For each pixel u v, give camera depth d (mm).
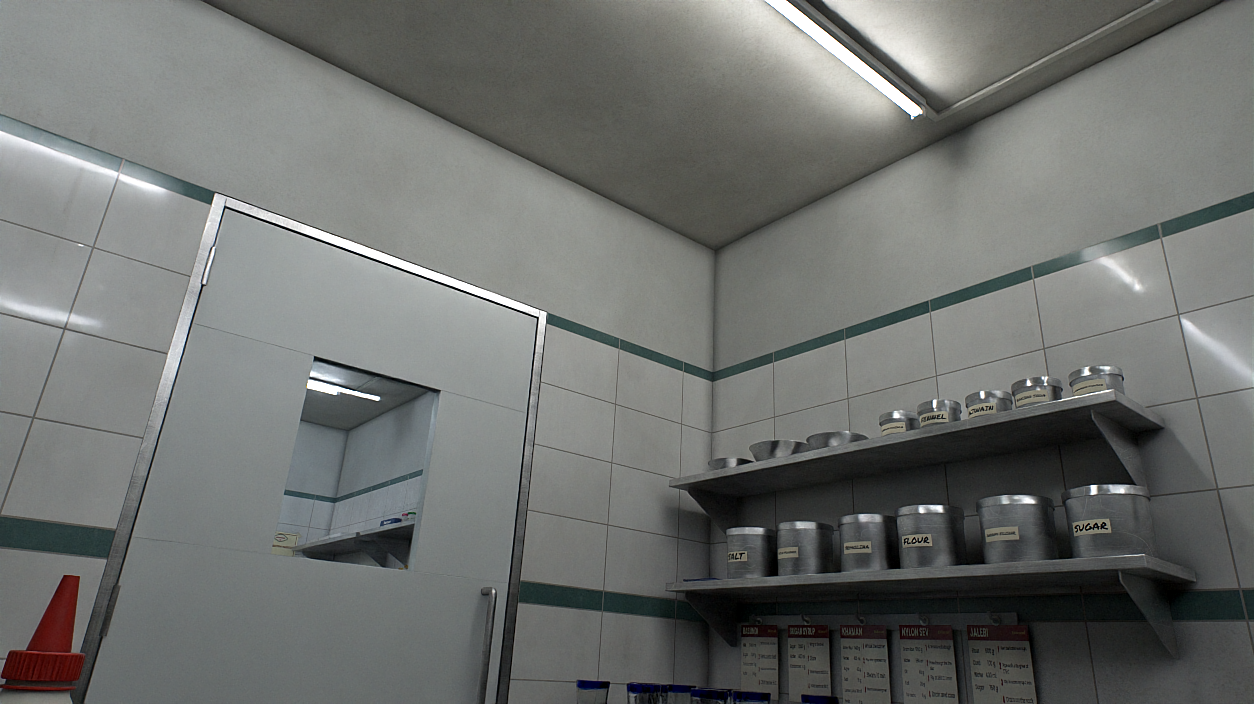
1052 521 1743
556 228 2658
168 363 1805
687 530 2683
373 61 2252
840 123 2393
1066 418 1715
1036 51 2079
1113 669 1692
